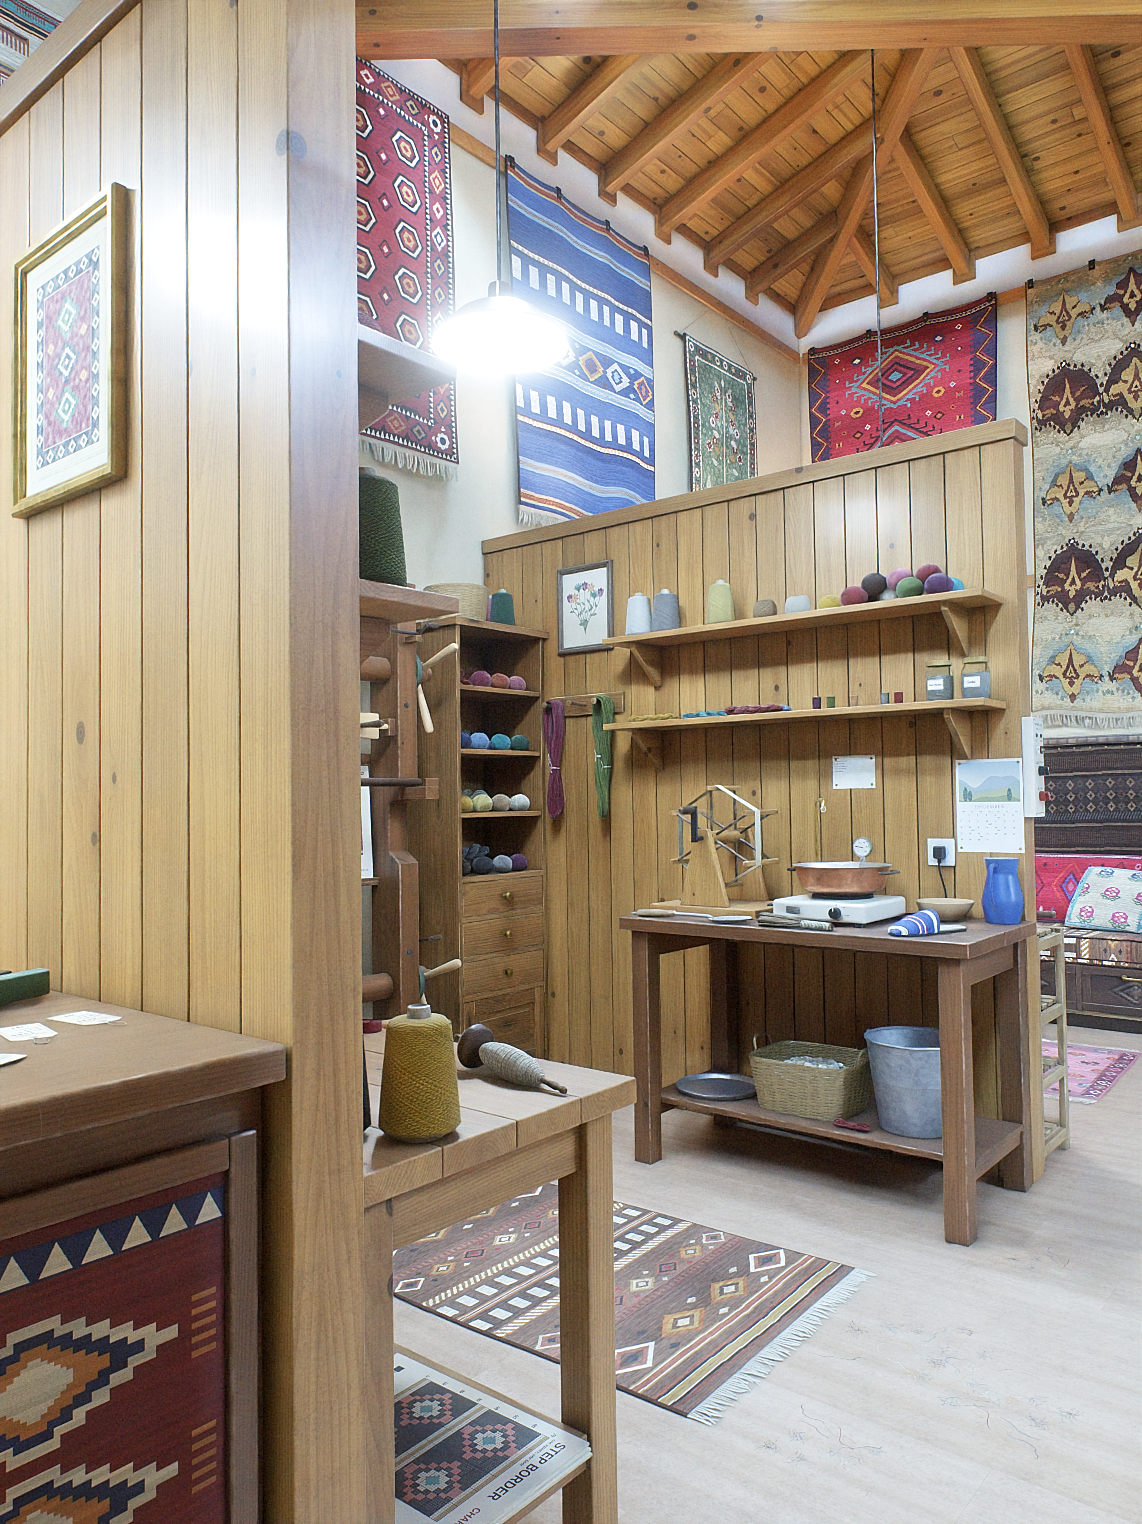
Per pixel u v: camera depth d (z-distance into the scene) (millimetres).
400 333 4229
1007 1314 2356
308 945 1181
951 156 5693
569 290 5066
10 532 1646
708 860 3395
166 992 1329
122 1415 1047
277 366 1198
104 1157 1047
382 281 4155
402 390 1477
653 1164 3350
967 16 3975
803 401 6983
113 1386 1040
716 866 3376
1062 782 5874
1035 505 5983
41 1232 993
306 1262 1166
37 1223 980
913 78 5095
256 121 1233
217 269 1281
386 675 3805
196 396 1307
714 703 3868
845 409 6728
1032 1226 2832
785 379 6849
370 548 1372
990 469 3247
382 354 1357
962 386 6255
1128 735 5651
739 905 3424
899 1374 2119
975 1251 2682
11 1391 968
